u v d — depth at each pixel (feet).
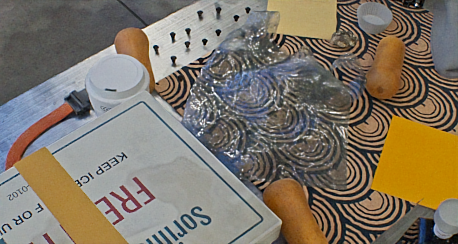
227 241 2.608
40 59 7.632
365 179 3.349
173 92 3.651
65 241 2.581
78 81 3.698
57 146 2.853
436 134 3.527
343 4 4.125
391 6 4.133
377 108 3.626
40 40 7.815
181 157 2.841
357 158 3.425
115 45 3.705
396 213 3.233
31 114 3.549
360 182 3.337
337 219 3.206
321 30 3.967
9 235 2.585
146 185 2.751
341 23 4.020
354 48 3.897
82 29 7.941
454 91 3.724
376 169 3.378
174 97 3.630
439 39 3.947
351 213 3.228
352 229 3.174
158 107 2.999
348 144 3.477
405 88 3.724
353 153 3.444
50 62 7.607
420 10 4.123
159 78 3.729
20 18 8.034
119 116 2.962
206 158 2.842
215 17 4.035
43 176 2.757
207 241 2.605
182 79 3.687
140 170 2.794
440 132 3.536
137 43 3.649
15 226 2.611
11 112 3.553
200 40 3.915
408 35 3.982
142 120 2.953
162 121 2.953
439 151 3.462
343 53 3.869
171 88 3.668
